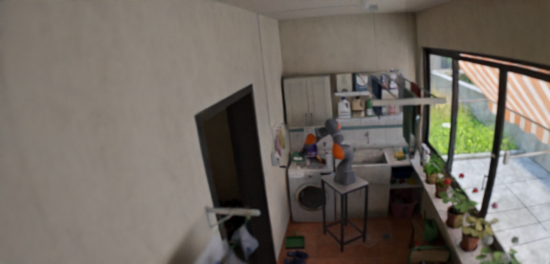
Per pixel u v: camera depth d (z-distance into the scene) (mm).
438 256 1967
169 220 1169
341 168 3120
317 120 3763
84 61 740
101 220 775
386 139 3949
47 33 585
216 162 3553
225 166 3544
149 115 1087
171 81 1256
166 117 1210
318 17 3646
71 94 692
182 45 1353
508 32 1329
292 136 4210
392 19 3457
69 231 636
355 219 3841
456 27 2145
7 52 461
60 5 617
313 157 4000
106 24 826
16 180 486
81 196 706
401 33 3488
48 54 597
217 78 1777
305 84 3645
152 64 1109
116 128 892
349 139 4057
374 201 3697
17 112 503
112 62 870
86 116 753
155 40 1125
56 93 634
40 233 533
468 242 1640
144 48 1051
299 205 3805
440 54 2858
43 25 567
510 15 1265
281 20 3750
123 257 845
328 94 3626
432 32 2819
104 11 809
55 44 619
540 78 1107
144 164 1038
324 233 3589
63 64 656
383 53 3618
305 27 3719
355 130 4001
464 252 1667
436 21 2634
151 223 1040
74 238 649
